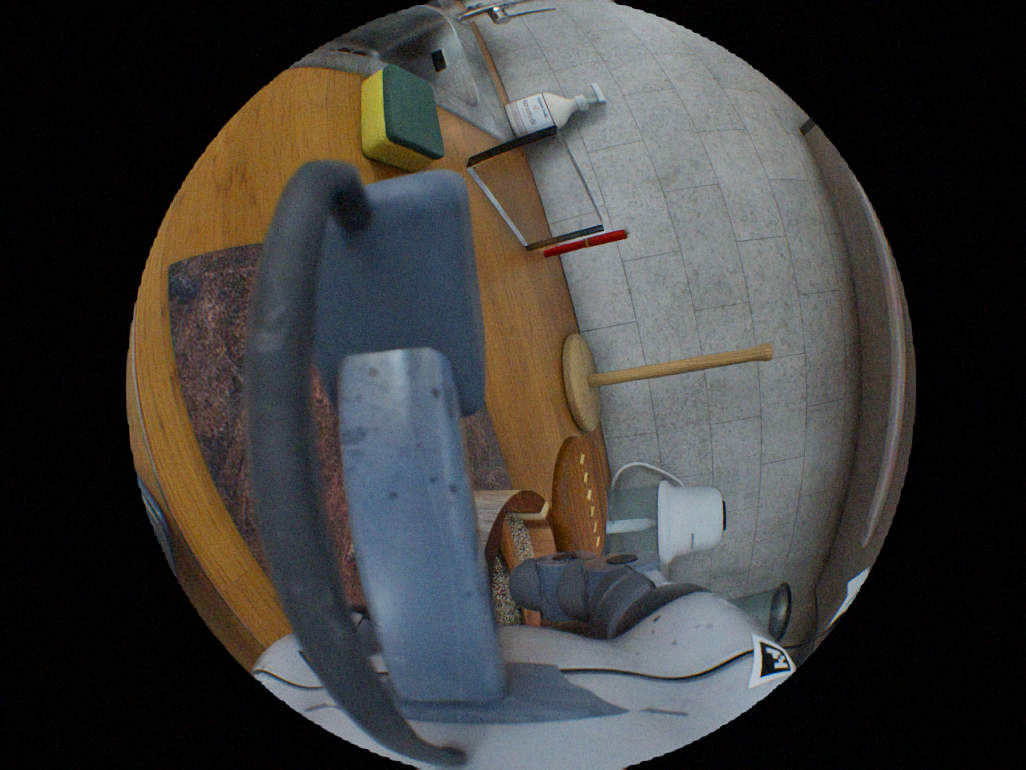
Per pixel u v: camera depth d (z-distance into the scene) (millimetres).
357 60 173
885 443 298
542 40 441
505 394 347
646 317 575
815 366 478
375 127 190
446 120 311
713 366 478
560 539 217
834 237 388
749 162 416
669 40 348
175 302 86
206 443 100
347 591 149
